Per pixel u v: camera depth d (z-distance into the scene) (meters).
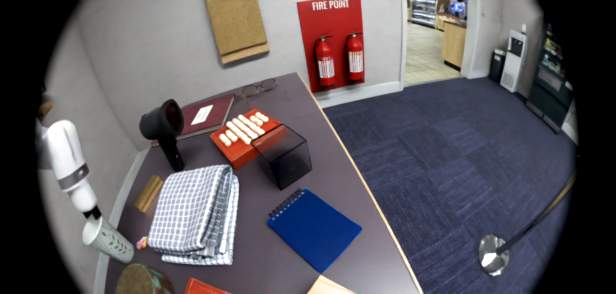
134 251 0.262
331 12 1.615
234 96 0.712
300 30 1.690
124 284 0.168
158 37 1.326
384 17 1.737
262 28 1.510
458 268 0.766
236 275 0.239
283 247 0.270
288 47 1.774
